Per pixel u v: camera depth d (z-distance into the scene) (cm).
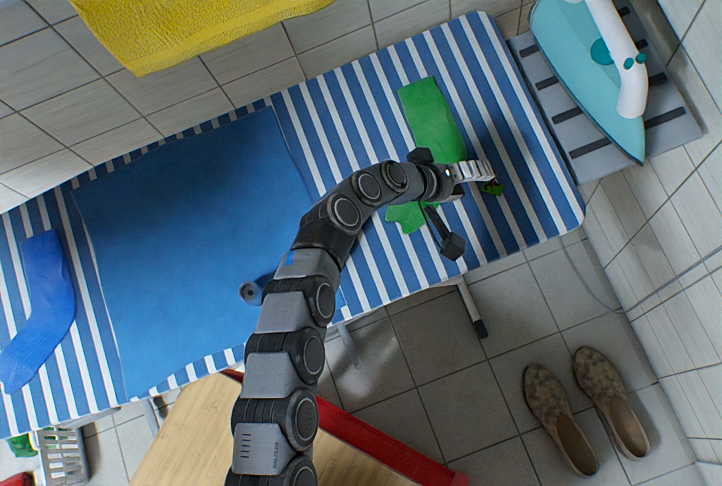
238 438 59.8
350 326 191.0
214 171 109.5
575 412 178.3
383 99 108.8
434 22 135.2
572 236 189.2
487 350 184.8
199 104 132.0
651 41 107.2
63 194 111.9
